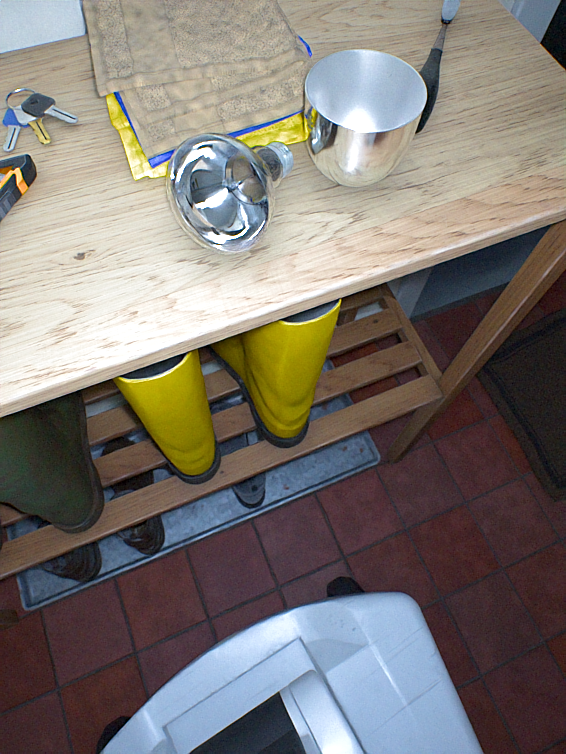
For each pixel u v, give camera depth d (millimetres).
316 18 498
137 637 1039
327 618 746
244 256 378
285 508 1154
